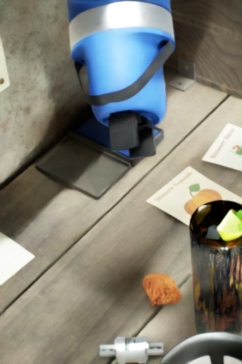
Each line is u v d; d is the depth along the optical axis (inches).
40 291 36.04
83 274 36.53
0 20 36.79
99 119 22.44
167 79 46.45
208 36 43.05
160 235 37.80
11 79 39.14
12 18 37.38
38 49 39.84
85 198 40.06
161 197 39.30
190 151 41.80
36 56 39.94
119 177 40.48
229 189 39.54
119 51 21.67
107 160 41.71
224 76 44.18
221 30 42.13
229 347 29.39
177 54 45.59
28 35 38.80
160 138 42.23
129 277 36.15
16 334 34.42
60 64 41.75
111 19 21.76
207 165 40.92
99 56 21.79
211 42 43.19
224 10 41.07
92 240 37.98
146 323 34.42
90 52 22.06
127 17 21.74
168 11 22.87
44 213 39.58
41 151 43.49
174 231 37.90
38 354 33.56
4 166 41.45
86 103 45.04
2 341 34.21
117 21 21.73
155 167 41.45
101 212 39.26
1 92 38.94
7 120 40.17
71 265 36.99
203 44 43.69
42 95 41.61
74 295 35.70
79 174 41.15
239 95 44.33
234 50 42.42
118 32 21.67
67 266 36.97
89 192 39.81
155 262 36.64
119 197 39.91
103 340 33.80
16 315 35.18
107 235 38.12
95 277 36.34
